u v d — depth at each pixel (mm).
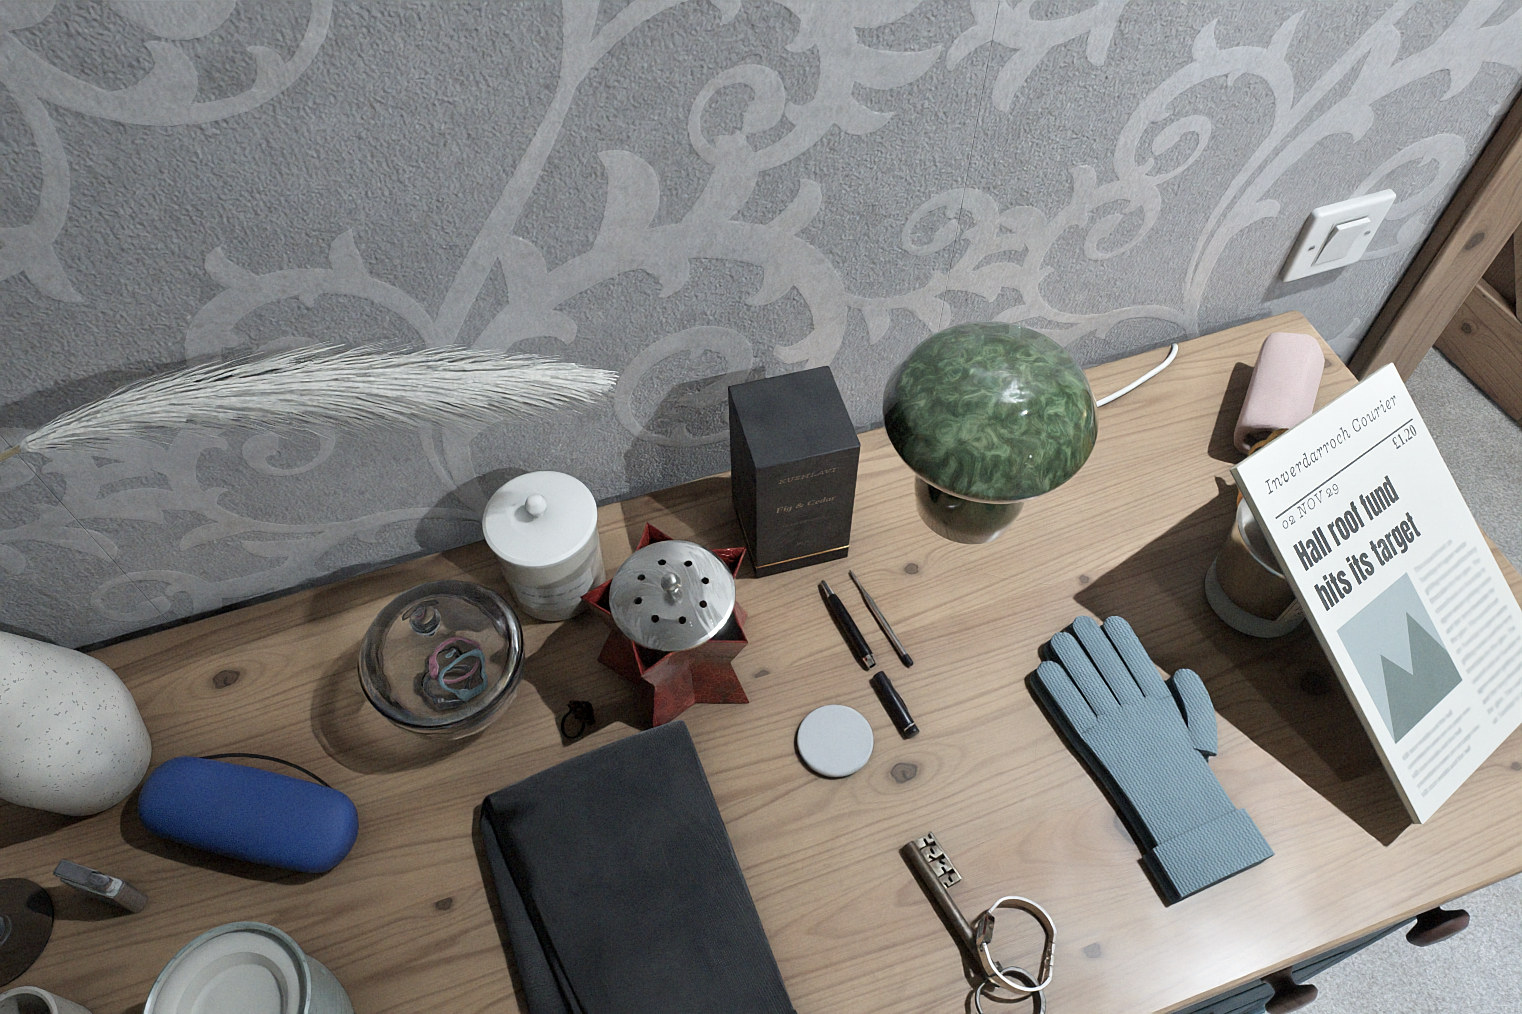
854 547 971
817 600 943
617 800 820
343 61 626
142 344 730
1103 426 1042
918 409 849
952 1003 769
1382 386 877
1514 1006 1632
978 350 861
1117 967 781
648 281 833
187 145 634
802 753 862
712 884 791
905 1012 766
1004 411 830
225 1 580
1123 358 1089
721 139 753
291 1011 675
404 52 633
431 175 702
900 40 738
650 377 918
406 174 695
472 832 837
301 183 676
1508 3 903
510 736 878
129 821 843
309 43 612
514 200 737
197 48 594
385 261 741
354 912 806
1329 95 920
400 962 787
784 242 848
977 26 749
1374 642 817
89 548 860
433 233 736
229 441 821
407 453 894
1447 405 2242
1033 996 771
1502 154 1033
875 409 1058
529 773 862
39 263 661
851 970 782
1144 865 820
